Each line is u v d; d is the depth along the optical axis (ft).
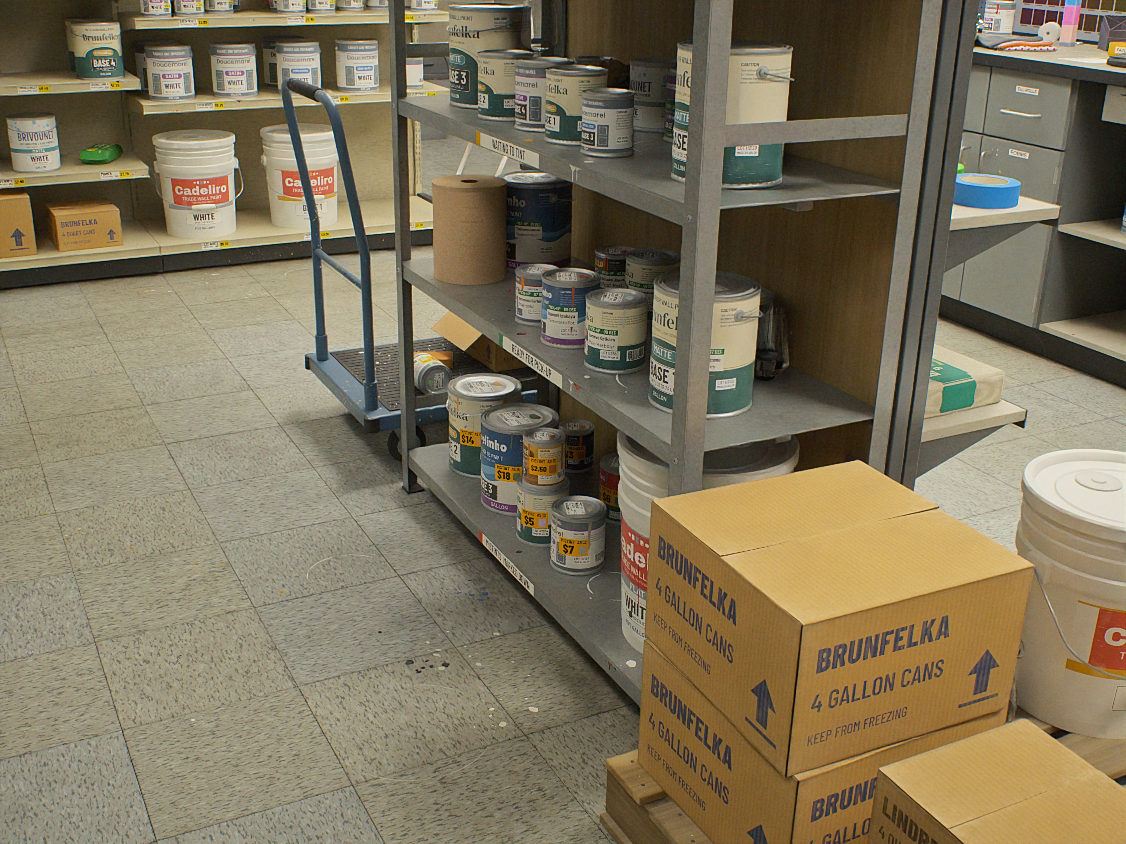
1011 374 12.650
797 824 4.952
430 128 25.064
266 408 11.388
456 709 7.117
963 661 5.083
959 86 5.947
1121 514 6.066
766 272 7.341
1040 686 6.390
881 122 5.810
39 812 6.211
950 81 5.902
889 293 6.191
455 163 22.831
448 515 9.421
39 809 6.231
